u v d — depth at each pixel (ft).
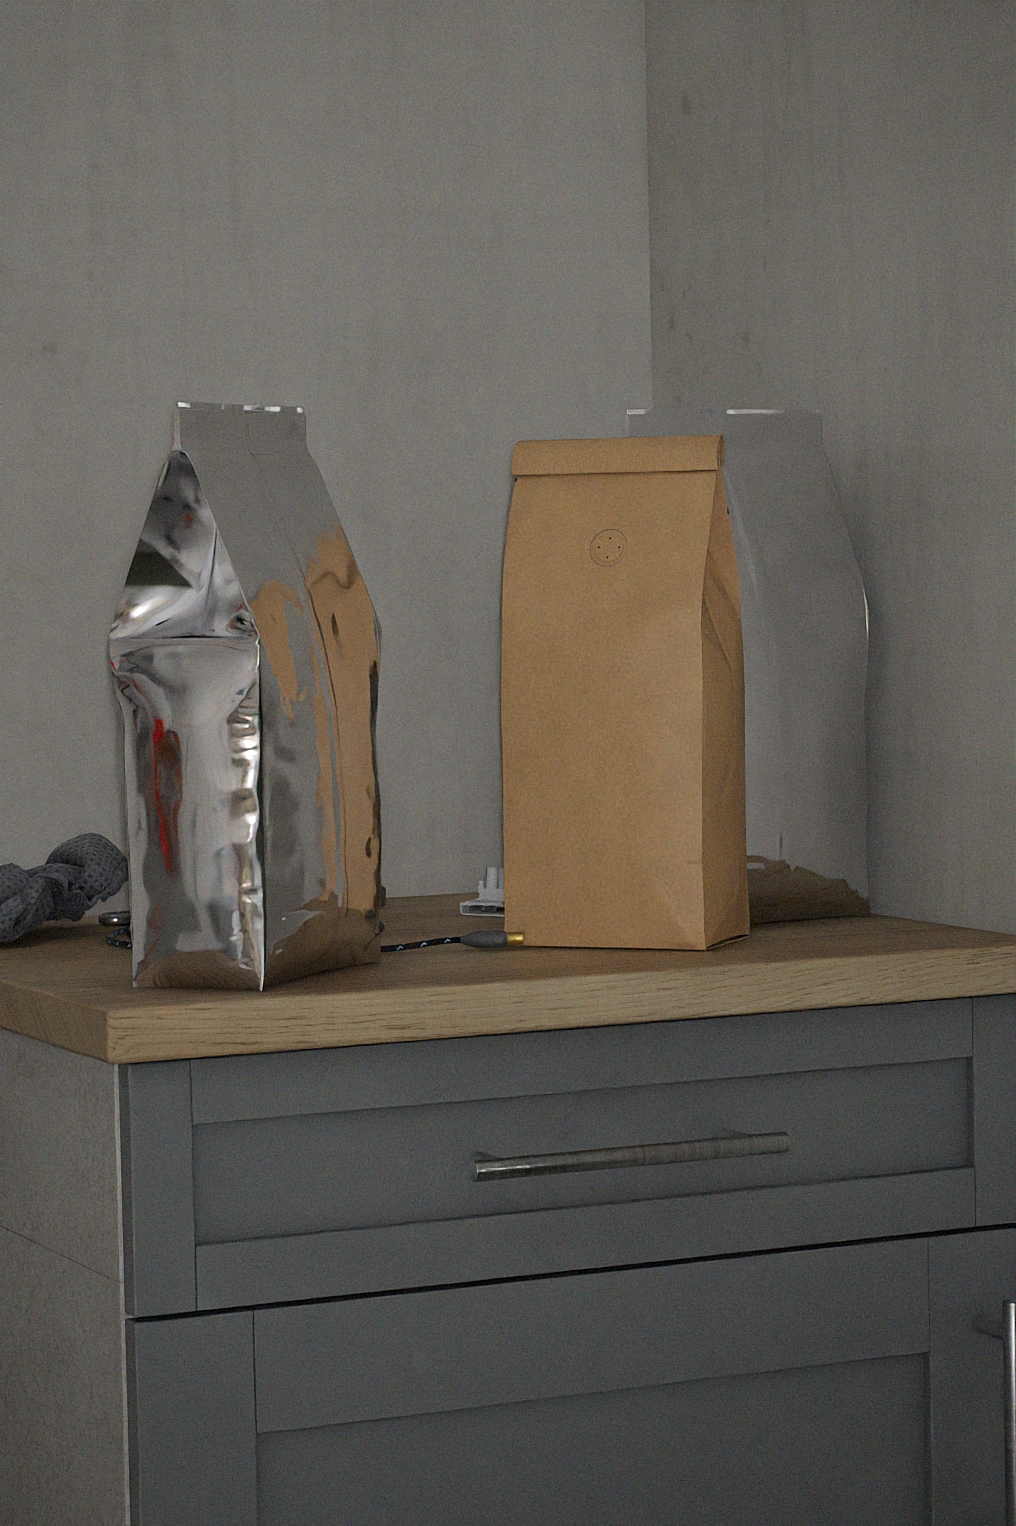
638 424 8.203
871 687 8.492
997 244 7.965
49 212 8.713
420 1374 7.396
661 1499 7.653
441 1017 7.282
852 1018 7.759
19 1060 7.683
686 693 7.762
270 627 7.251
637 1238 7.578
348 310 9.023
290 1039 7.157
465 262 9.142
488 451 9.186
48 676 8.756
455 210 9.126
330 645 7.444
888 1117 7.833
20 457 8.708
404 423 9.094
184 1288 7.189
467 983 7.315
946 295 8.149
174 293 8.844
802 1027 7.713
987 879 8.102
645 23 9.309
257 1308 7.267
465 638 9.181
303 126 8.958
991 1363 7.928
